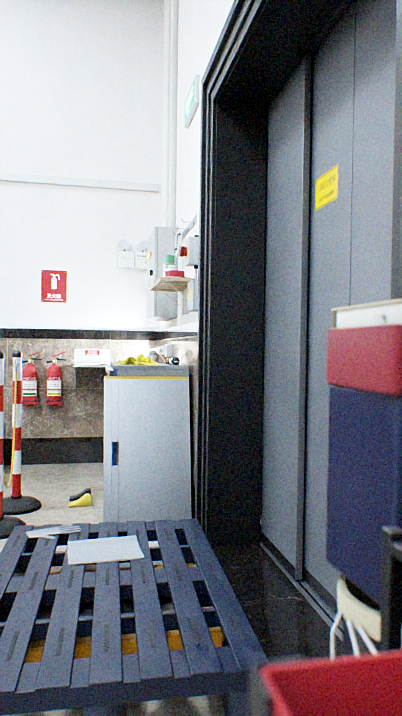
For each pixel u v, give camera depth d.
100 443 4.506
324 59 2.091
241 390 2.626
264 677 0.270
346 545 0.676
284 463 2.366
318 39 2.119
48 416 4.419
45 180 4.361
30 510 3.122
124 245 4.486
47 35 4.363
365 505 0.634
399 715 0.293
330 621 1.907
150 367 2.932
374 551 0.614
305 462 2.239
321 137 2.112
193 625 1.542
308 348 2.219
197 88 2.988
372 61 1.730
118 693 1.284
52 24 4.369
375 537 0.612
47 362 4.329
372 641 0.625
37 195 4.377
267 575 2.289
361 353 0.634
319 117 2.133
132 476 2.822
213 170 2.571
